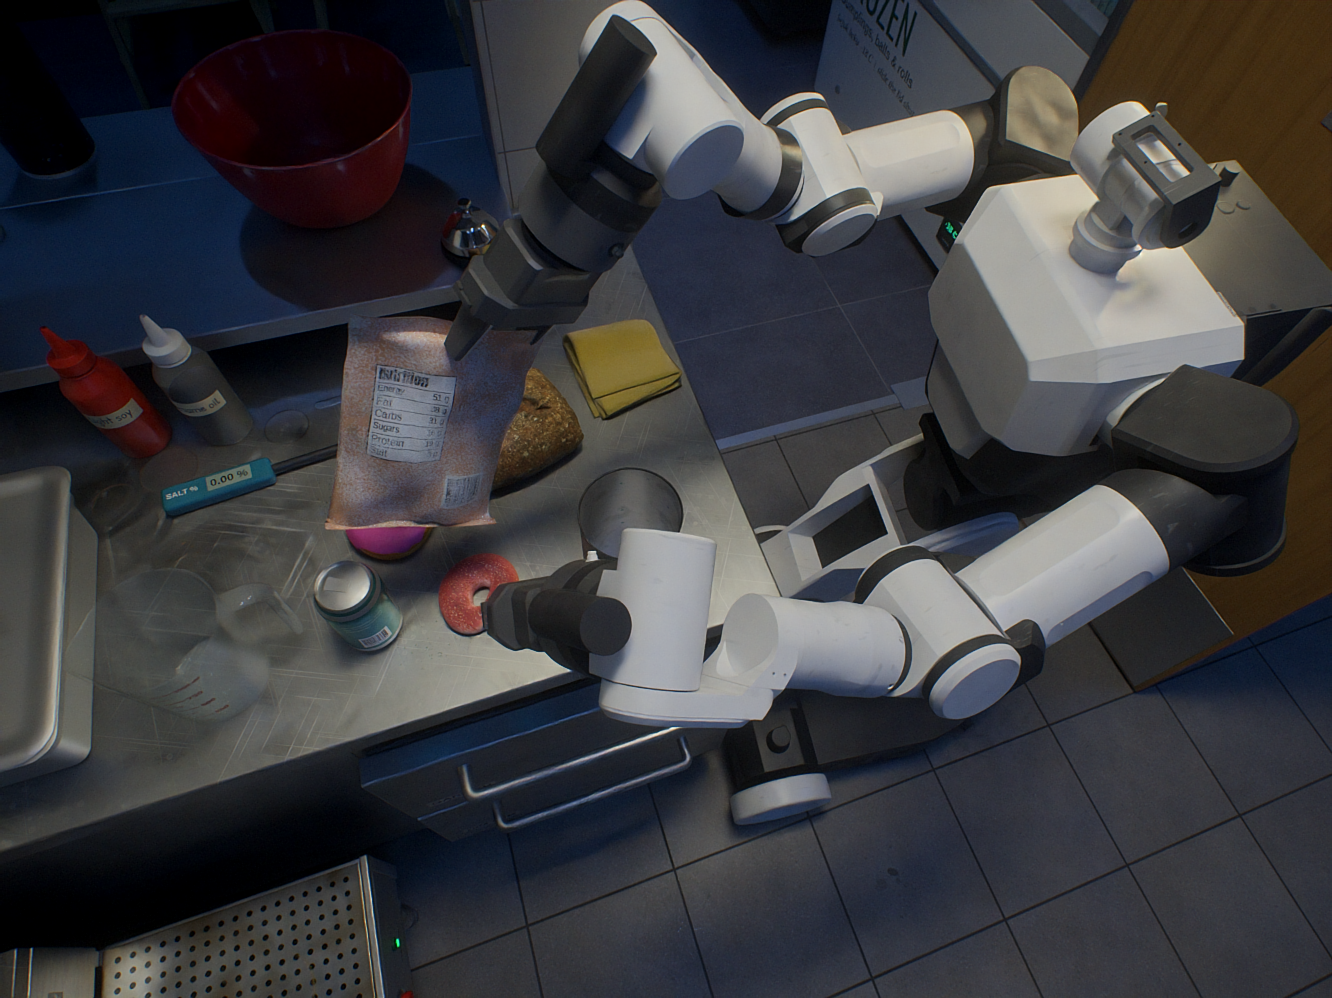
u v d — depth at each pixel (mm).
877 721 1539
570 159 506
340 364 1045
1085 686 1782
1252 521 619
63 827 743
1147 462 651
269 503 932
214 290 980
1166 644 1640
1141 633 1699
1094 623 1832
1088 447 737
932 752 1684
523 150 1082
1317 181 1124
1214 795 1675
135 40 2800
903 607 614
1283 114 1141
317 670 834
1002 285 733
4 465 936
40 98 994
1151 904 1558
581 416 1026
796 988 1446
